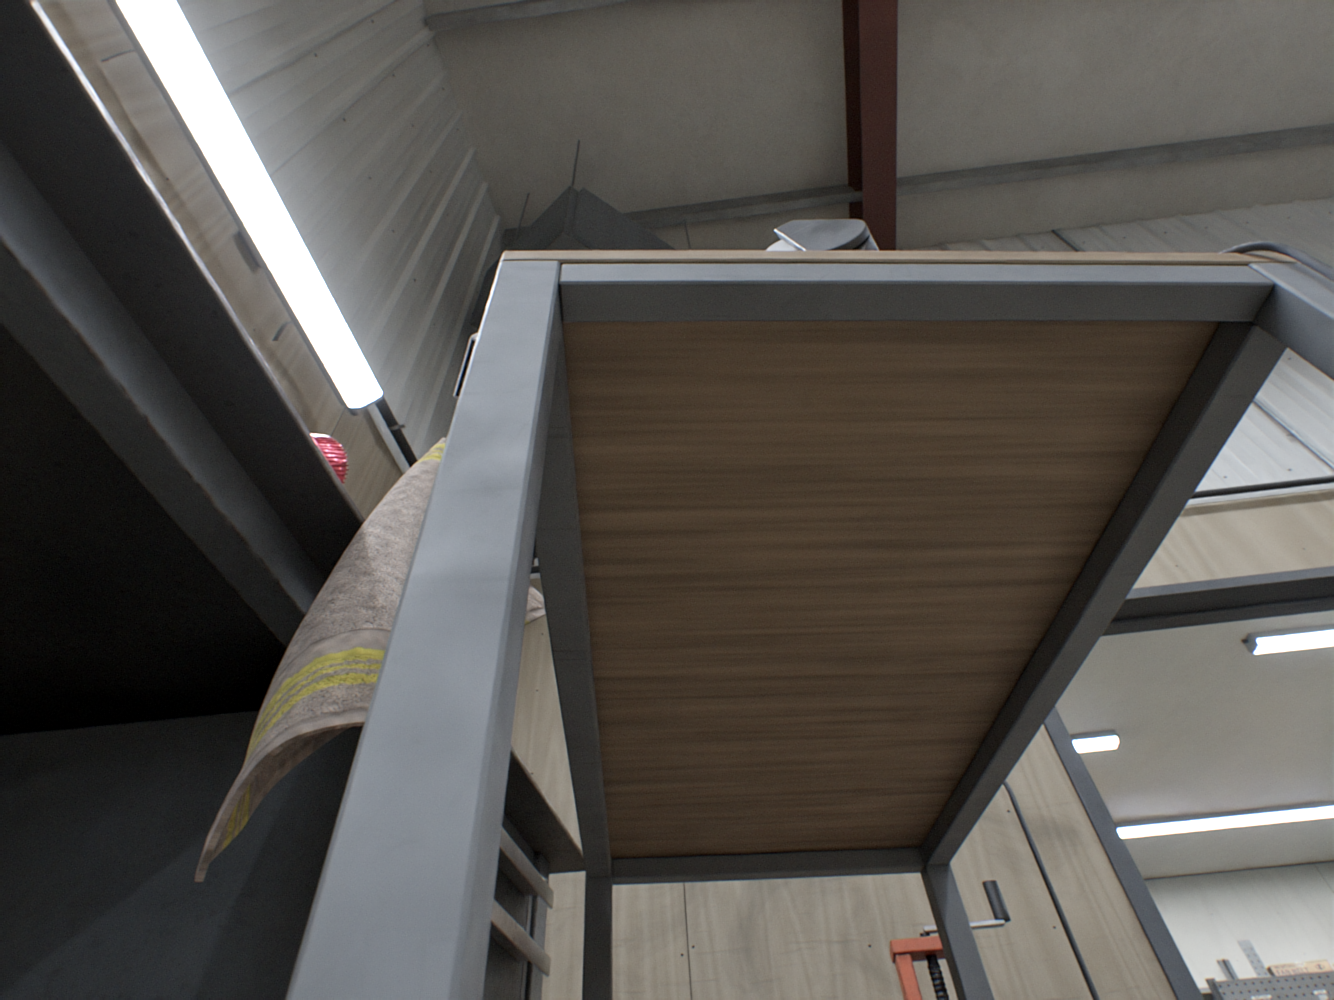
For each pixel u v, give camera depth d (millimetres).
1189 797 4916
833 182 4891
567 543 583
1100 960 1878
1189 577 2761
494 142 4611
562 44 4274
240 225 1847
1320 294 441
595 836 937
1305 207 4996
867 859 1054
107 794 669
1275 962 5356
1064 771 2265
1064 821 2152
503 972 887
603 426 545
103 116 416
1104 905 1973
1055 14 4258
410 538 595
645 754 861
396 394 2849
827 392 533
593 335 494
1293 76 4525
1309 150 4830
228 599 691
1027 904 1998
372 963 163
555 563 597
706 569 652
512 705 243
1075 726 4215
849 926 2011
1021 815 916
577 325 489
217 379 533
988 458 580
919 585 679
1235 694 4065
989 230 5135
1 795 682
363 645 470
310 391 2217
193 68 1611
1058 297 457
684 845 1034
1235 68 4486
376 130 3129
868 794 953
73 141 423
